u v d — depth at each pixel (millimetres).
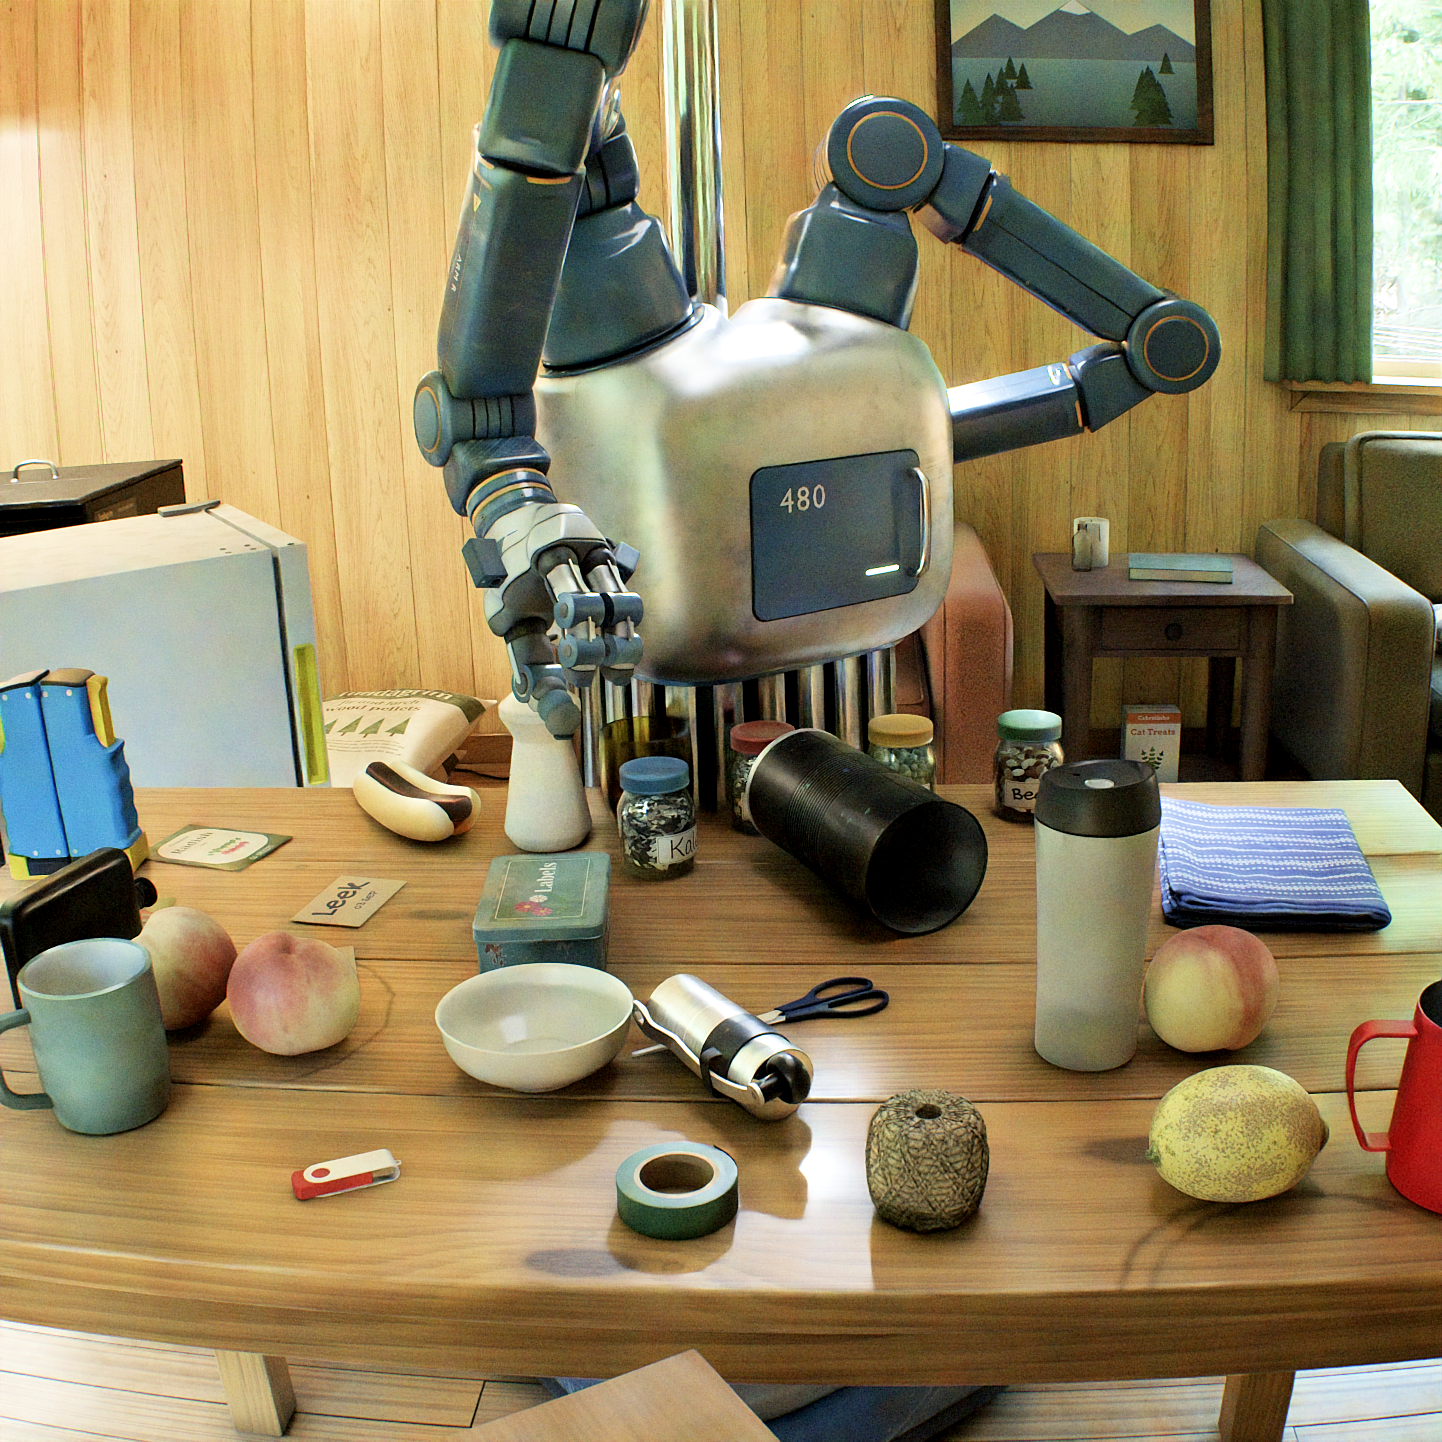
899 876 1214
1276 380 3364
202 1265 767
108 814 1251
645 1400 609
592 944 1051
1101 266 1447
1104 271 1449
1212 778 3154
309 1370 1729
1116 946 906
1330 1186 800
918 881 1196
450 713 3464
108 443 3691
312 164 3457
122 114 3439
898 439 1351
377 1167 838
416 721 3365
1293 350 3357
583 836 1315
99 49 3391
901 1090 925
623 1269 765
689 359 1255
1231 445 3514
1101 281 1453
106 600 1964
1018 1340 820
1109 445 3536
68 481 3211
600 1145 877
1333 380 3366
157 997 902
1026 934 1126
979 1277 748
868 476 1337
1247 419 3493
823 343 1332
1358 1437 1543
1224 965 919
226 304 3570
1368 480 3243
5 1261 780
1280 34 3137
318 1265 766
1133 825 881
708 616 1287
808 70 3328
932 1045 976
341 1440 1614
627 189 1245
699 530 1263
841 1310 745
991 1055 960
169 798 1462
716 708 1364
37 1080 944
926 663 3148
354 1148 875
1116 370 1493
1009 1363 825
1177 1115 780
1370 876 1165
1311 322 3335
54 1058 862
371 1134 890
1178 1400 1638
